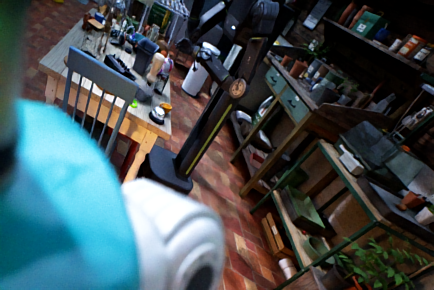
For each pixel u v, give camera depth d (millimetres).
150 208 180
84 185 116
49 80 1504
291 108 2485
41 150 121
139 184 209
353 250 2094
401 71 2180
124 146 2709
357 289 1650
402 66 2185
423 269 1509
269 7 1325
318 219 2204
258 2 1383
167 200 180
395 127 1929
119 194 123
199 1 1624
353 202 2214
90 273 102
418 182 1829
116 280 107
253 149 3183
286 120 3353
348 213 2224
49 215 102
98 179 122
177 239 159
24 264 89
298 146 2938
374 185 1735
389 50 2169
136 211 155
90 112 1543
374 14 2397
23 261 89
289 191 2329
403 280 1477
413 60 1975
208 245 166
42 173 111
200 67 3997
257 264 2244
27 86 2817
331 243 2212
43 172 112
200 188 2685
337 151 2074
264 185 2703
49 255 95
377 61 2414
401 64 2198
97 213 111
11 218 92
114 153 2574
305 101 2314
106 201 117
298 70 2641
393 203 1622
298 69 2638
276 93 2794
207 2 5365
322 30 3246
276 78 2875
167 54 2190
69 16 4760
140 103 1499
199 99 4290
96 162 130
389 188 1796
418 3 2223
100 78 1220
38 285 91
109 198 118
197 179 2772
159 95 1662
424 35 2096
